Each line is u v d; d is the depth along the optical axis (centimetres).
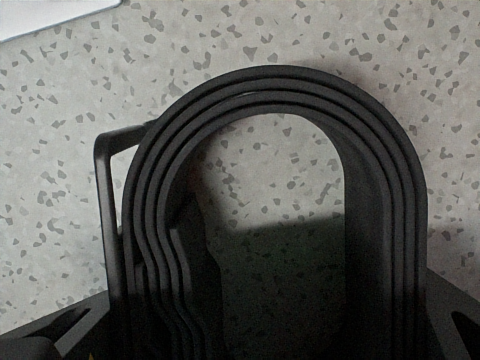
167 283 10.1
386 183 9.6
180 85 13.2
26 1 12.5
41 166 13.7
